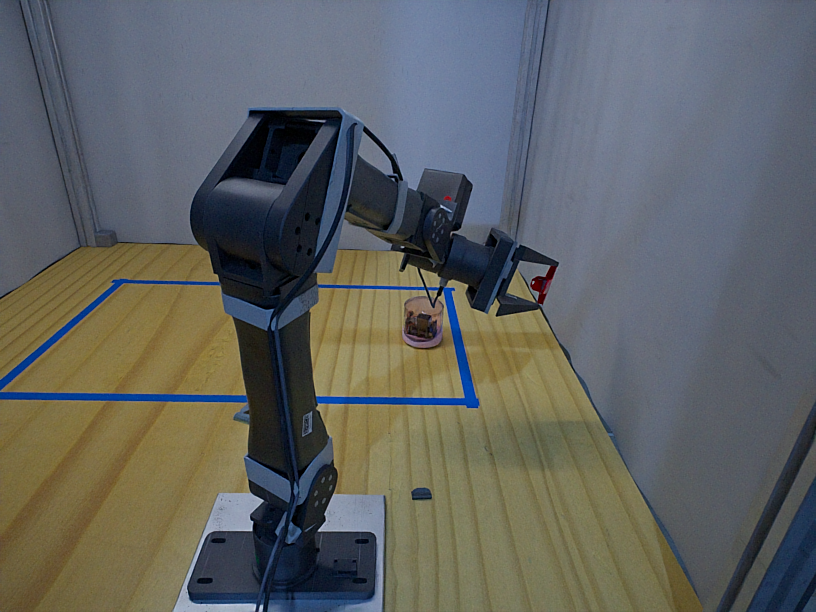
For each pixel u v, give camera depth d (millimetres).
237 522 614
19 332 1000
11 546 589
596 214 895
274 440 470
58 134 1276
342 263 1376
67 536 604
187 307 1120
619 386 787
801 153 448
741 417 516
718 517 545
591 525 649
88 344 972
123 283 1213
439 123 1325
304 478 481
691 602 563
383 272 1334
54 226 1299
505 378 929
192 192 1390
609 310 831
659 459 662
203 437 761
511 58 1268
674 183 649
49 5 1189
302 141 430
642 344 721
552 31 1162
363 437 776
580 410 856
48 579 556
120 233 1437
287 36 1233
